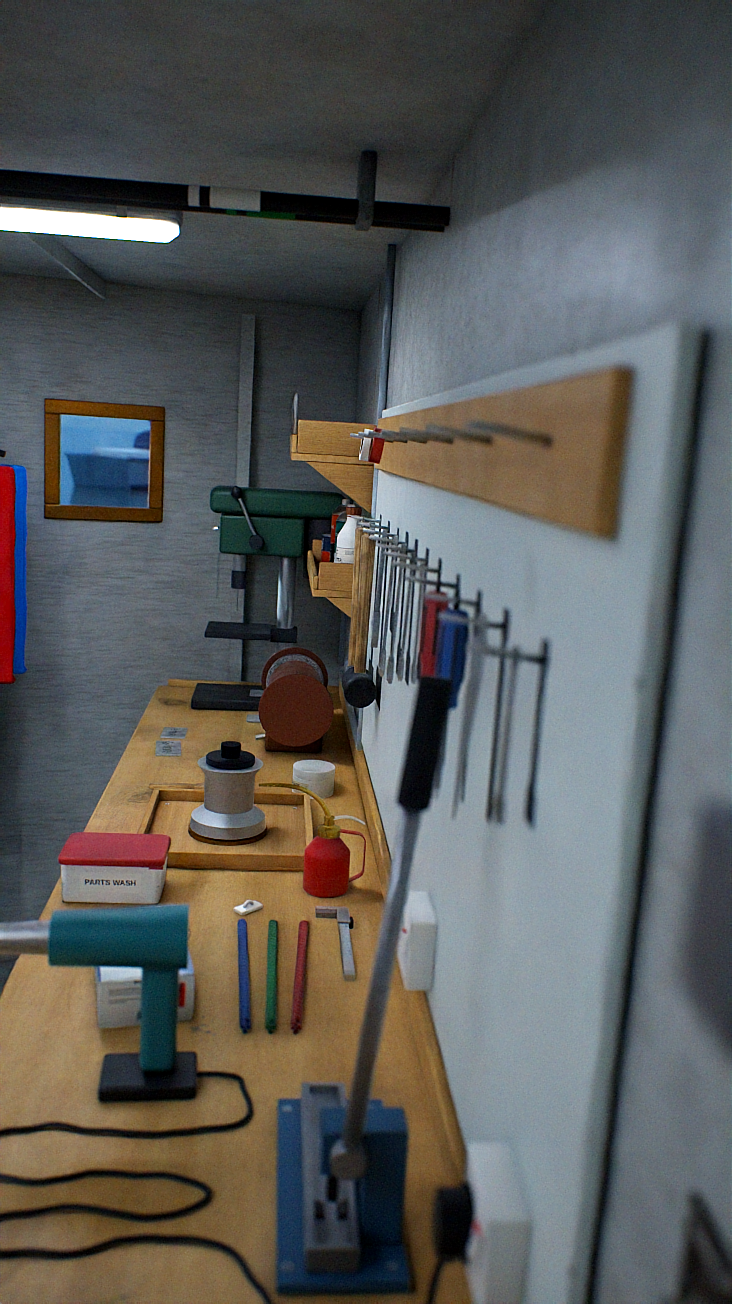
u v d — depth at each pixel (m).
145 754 2.470
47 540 3.060
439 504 1.338
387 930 0.898
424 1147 1.142
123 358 3.028
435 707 0.855
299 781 2.236
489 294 1.173
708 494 0.546
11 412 2.957
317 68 1.159
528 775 0.816
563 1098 0.685
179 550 3.194
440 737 0.865
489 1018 0.914
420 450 1.440
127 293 2.996
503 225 1.112
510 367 1.045
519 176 1.044
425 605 1.171
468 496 1.059
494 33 1.031
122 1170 1.068
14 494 2.620
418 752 0.863
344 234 2.067
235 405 3.162
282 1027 1.358
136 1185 1.057
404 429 1.162
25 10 1.048
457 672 1.046
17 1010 1.359
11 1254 0.954
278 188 1.723
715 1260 0.488
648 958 0.601
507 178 1.102
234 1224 1.013
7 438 2.967
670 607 0.592
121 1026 1.334
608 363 0.661
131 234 1.876
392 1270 0.953
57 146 1.550
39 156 1.615
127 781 2.272
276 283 2.772
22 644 2.805
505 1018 0.856
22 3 1.031
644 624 0.577
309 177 1.638
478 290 1.242
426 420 1.393
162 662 3.247
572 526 0.676
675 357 0.550
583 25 0.832
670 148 0.625
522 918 0.815
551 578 0.775
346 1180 0.942
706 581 0.544
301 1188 1.051
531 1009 0.776
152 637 3.221
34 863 3.241
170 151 1.538
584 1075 0.644
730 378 0.526
